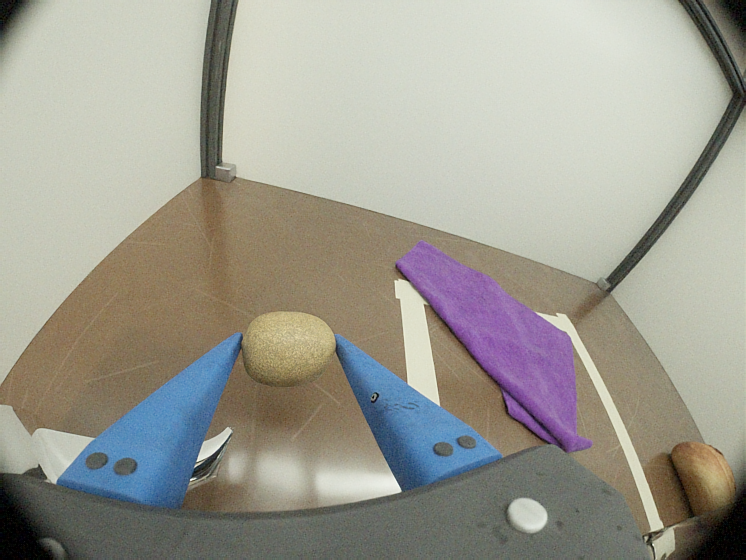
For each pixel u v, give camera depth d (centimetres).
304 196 44.9
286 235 34.9
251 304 24.7
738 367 22.0
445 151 40.7
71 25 8.3
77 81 11.6
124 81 16.7
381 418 6.6
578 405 26.0
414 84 34.0
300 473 14.8
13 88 6.3
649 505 14.8
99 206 19.1
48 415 9.4
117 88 16.3
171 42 20.4
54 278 14.6
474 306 34.5
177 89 25.5
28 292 11.6
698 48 20.2
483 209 47.7
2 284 9.0
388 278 34.6
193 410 5.4
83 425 10.6
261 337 10.7
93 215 18.6
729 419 20.2
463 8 26.3
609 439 22.4
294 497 13.4
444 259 42.4
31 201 10.9
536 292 44.7
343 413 19.4
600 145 37.4
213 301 23.3
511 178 43.3
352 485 15.1
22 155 9.0
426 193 45.9
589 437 22.3
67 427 9.8
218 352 9.5
